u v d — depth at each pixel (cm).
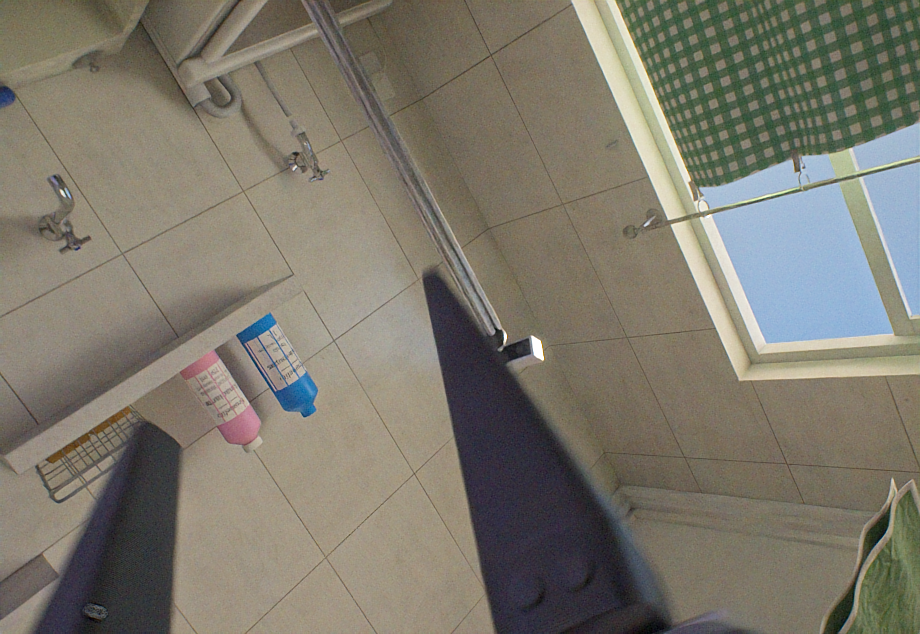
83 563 13.6
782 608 163.0
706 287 166.6
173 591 14.8
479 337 12.8
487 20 164.1
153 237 146.6
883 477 158.2
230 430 140.9
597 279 184.6
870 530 93.0
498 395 11.5
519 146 178.2
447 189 194.7
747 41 125.8
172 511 15.9
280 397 149.3
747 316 170.7
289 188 166.2
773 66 125.1
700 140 133.9
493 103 176.3
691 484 202.9
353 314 173.2
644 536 209.3
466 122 186.0
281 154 165.8
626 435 210.7
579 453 215.7
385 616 170.4
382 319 178.0
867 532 92.6
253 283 158.6
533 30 157.2
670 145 158.4
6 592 118.7
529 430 10.6
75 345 136.0
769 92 127.5
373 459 172.6
